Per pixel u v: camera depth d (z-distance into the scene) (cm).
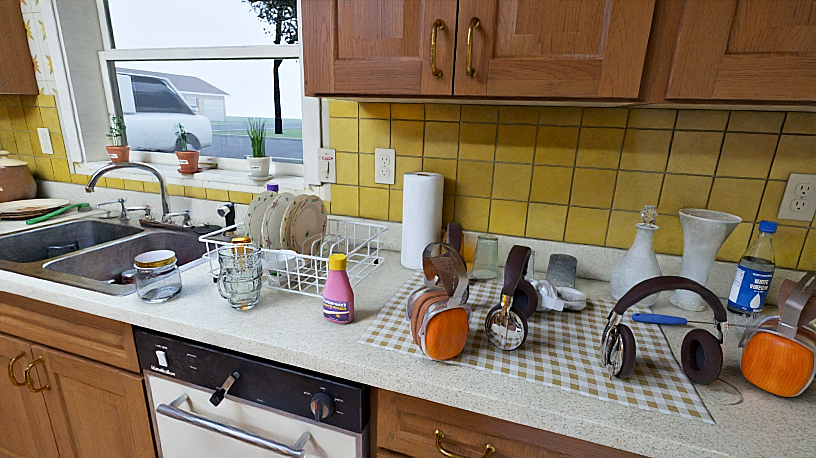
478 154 117.4
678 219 105.0
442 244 72.4
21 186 171.0
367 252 131.6
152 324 88.3
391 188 129.2
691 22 68.4
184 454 101.5
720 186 100.1
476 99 84.8
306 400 81.6
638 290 66.8
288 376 81.5
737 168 98.0
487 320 77.3
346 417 79.3
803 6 63.5
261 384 84.7
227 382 84.8
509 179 116.4
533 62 77.8
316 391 80.1
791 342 64.6
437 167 122.4
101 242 158.4
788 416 63.1
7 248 136.3
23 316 111.2
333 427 81.7
